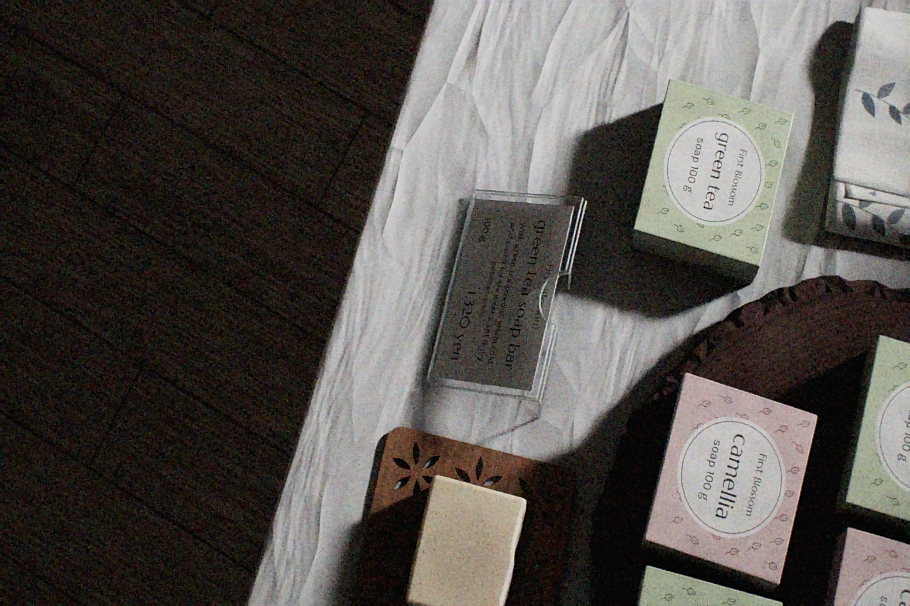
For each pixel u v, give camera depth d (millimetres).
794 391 981
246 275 1784
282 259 1786
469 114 1051
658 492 937
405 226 1037
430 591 958
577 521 995
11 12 1858
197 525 1728
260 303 1776
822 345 986
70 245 1798
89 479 1743
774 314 991
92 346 1773
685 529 932
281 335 1768
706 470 939
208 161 1812
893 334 986
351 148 1810
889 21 1039
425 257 1033
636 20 1061
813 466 971
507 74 1056
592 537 977
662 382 990
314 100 1823
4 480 1745
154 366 1766
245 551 1721
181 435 1749
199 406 1755
